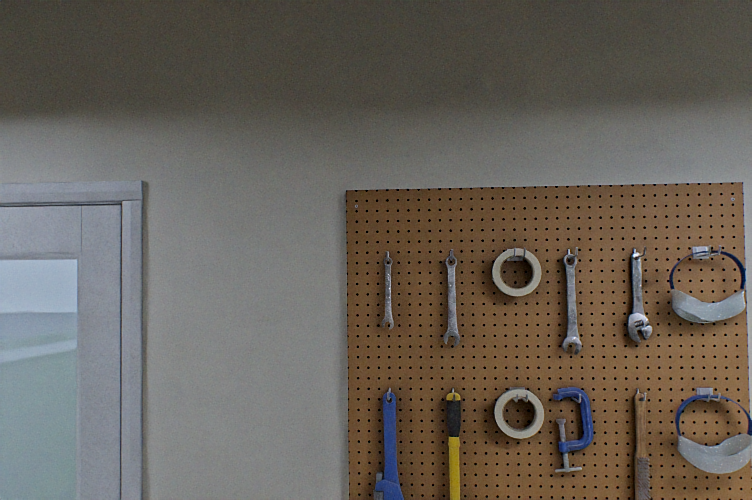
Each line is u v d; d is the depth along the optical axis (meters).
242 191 1.728
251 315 1.715
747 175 1.632
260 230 1.721
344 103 1.715
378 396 1.660
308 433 1.693
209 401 1.716
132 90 1.760
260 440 1.702
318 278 1.705
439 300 1.657
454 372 1.648
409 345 1.658
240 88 1.737
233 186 1.730
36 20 1.787
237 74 1.739
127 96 1.760
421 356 1.655
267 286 1.714
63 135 1.770
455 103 1.693
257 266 1.718
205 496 1.708
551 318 1.634
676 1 1.660
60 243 1.763
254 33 1.740
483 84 1.689
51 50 1.781
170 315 1.731
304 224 1.712
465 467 1.638
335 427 1.688
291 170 1.720
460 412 1.619
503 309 1.644
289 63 1.730
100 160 1.760
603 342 1.623
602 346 1.623
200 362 1.721
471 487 1.635
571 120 1.670
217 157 1.736
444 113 1.695
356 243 1.677
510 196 1.652
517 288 1.605
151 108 1.754
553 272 1.638
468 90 1.692
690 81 1.651
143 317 1.736
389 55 1.710
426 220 1.666
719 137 1.641
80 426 1.742
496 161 1.680
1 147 1.782
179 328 1.728
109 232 1.753
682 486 1.597
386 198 1.675
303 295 1.706
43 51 1.782
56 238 1.764
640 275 1.604
